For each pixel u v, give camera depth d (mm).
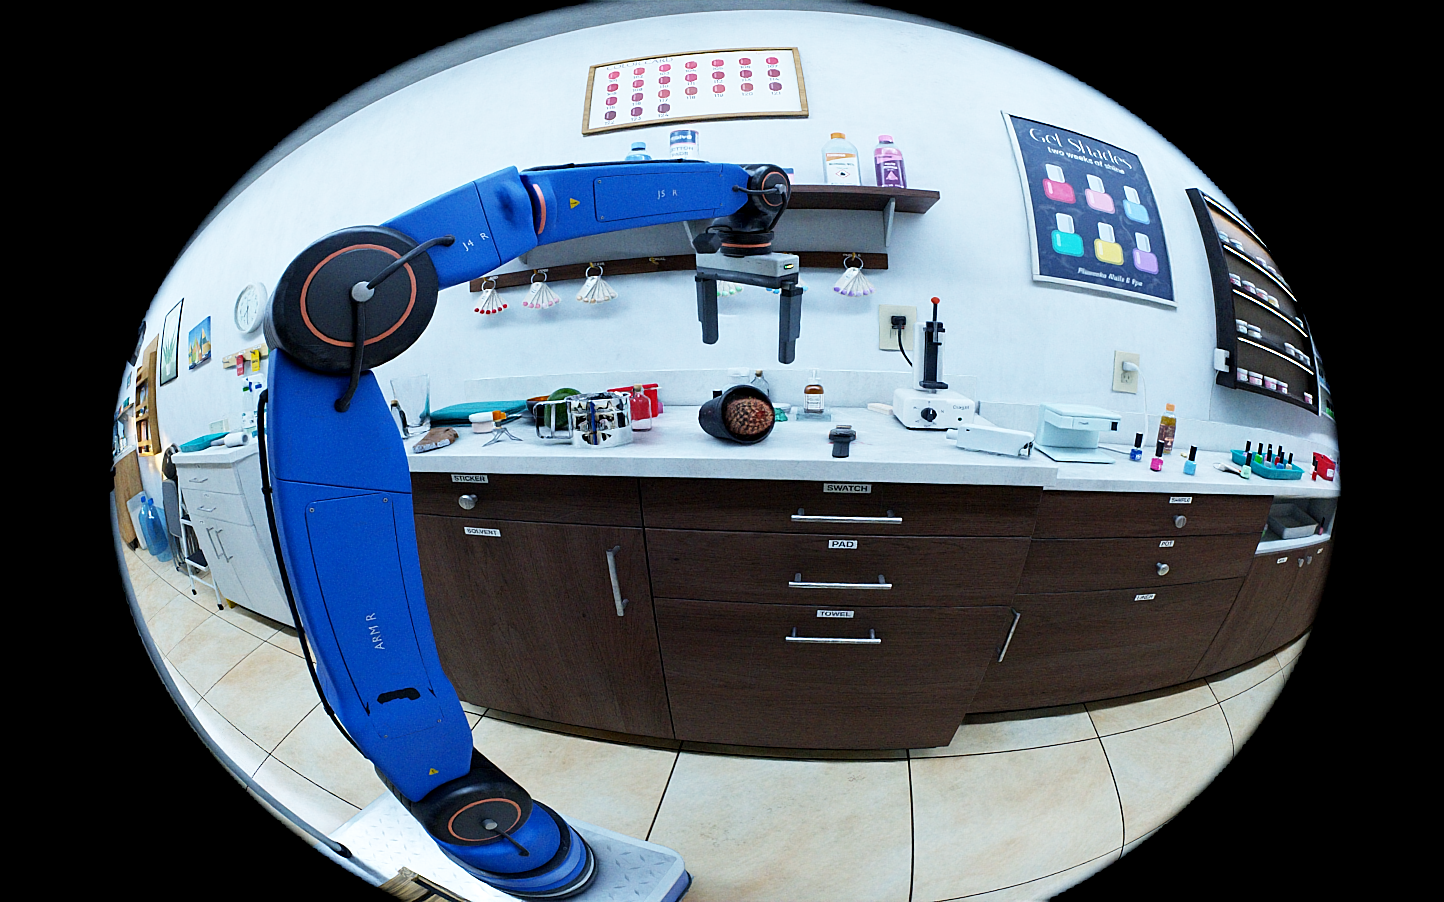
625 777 1035
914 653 882
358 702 310
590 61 870
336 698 305
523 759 1069
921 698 927
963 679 895
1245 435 996
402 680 341
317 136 968
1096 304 991
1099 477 835
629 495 833
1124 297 965
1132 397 1063
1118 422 885
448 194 285
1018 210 934
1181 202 769
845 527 802
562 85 918
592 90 918
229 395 1488
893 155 843
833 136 857
